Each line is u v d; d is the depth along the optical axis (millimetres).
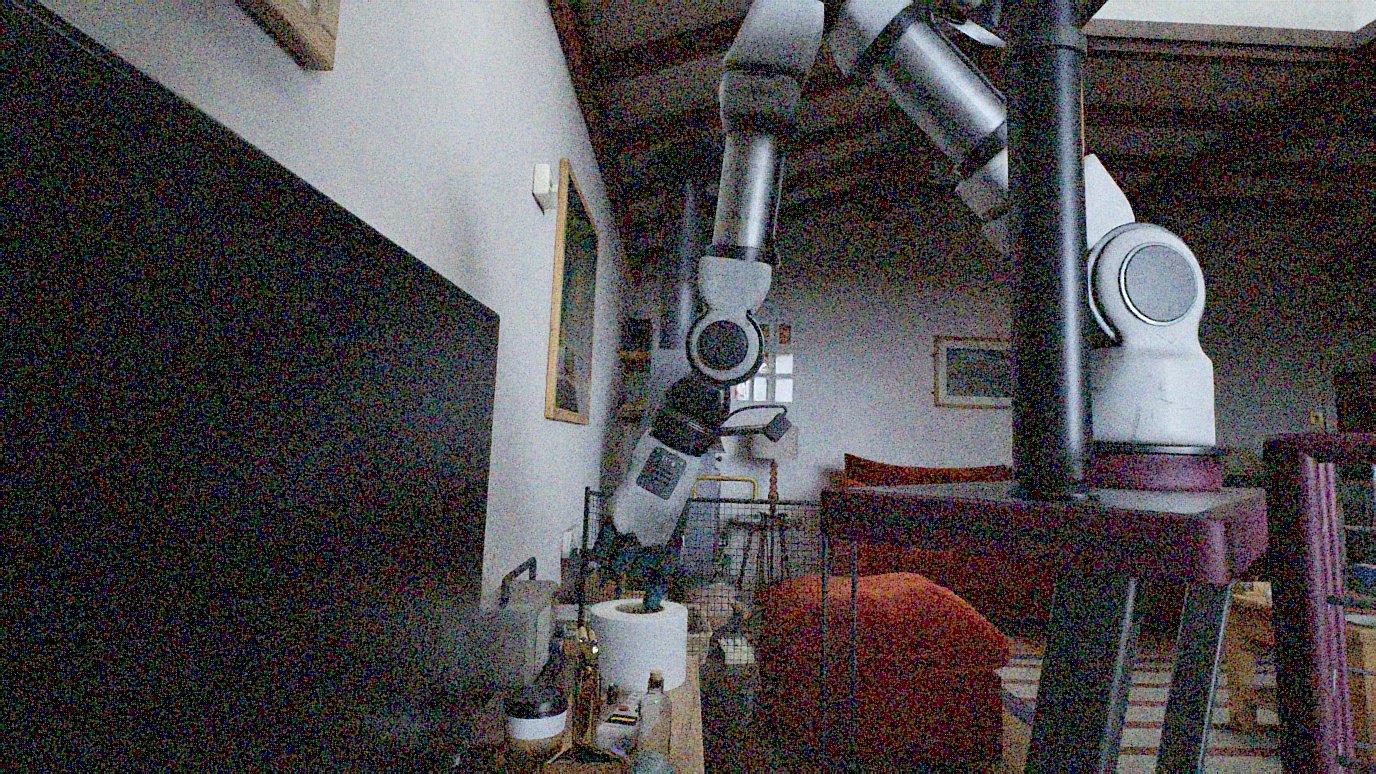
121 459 260
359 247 439
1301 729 302
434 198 1060
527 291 1686
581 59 2139
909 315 5024
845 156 4218
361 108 821
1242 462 4643
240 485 330
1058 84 434
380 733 496
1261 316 5109
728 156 671
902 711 1988
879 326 5008
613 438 3798
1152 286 625
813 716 1981
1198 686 705
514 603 1011
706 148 3431
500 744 785
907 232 5095
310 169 719
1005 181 650
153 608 278
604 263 3129
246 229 327
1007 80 461
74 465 240
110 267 252
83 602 245
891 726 1983
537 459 1873
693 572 2220
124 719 266
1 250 212
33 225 222
